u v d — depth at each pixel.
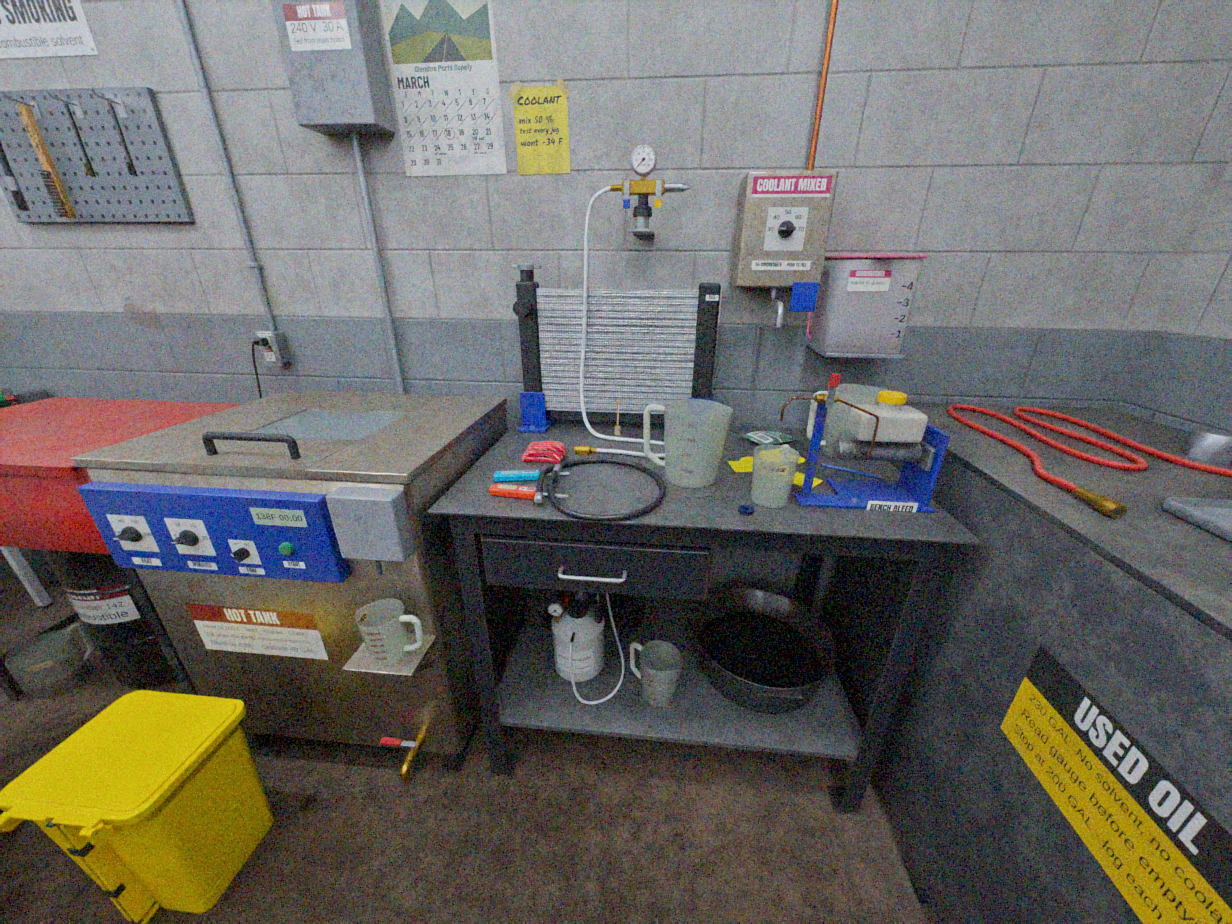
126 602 1.460
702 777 1.323
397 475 0.916
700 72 1.156
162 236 1.453
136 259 1.491
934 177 1.193
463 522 0.987
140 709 1.055
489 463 1.184
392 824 1.206
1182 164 1.133
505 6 1.144
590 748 1.401
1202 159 1.125
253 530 0.970
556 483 1.075
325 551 0.973
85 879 1.093
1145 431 1.138
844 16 1.088
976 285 1.281
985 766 0.861
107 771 0.925
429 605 1.056
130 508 0.980
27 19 1.256
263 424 1.201
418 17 1.169
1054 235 1.217
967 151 1.165
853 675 1.437
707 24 1.119
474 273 1.403
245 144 1.325
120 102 1.295
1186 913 0.534
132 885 0.982
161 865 0.945
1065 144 1.140
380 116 1.203
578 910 1.046
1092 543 0.670
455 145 1.272
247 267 1.465
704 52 1.140
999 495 0.857
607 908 1.050
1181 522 0.720
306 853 1.144
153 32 1.240
